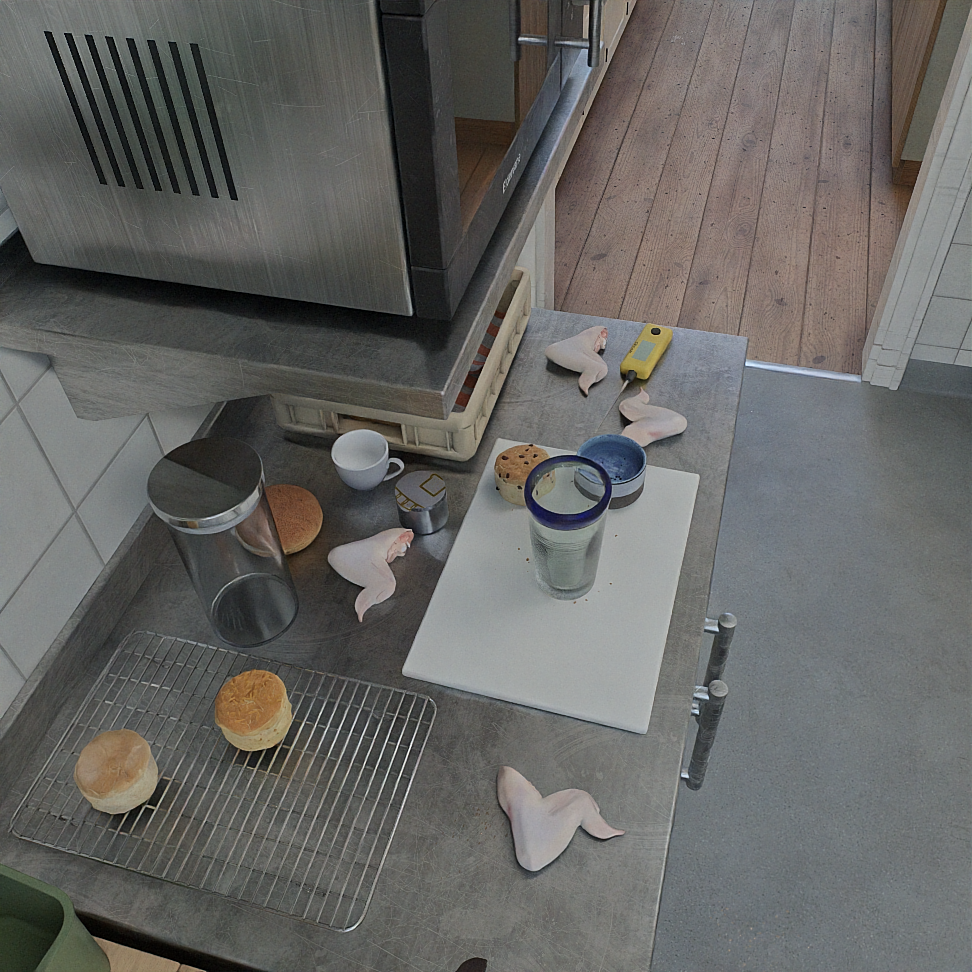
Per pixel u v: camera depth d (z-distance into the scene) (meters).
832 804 1.831
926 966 1.634
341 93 0.637
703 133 3.569
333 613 1.079
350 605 1.085
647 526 1.129
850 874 1.742
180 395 0.902
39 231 0.806
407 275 0.735
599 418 1.272
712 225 3.160
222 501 0.896
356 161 0.672
